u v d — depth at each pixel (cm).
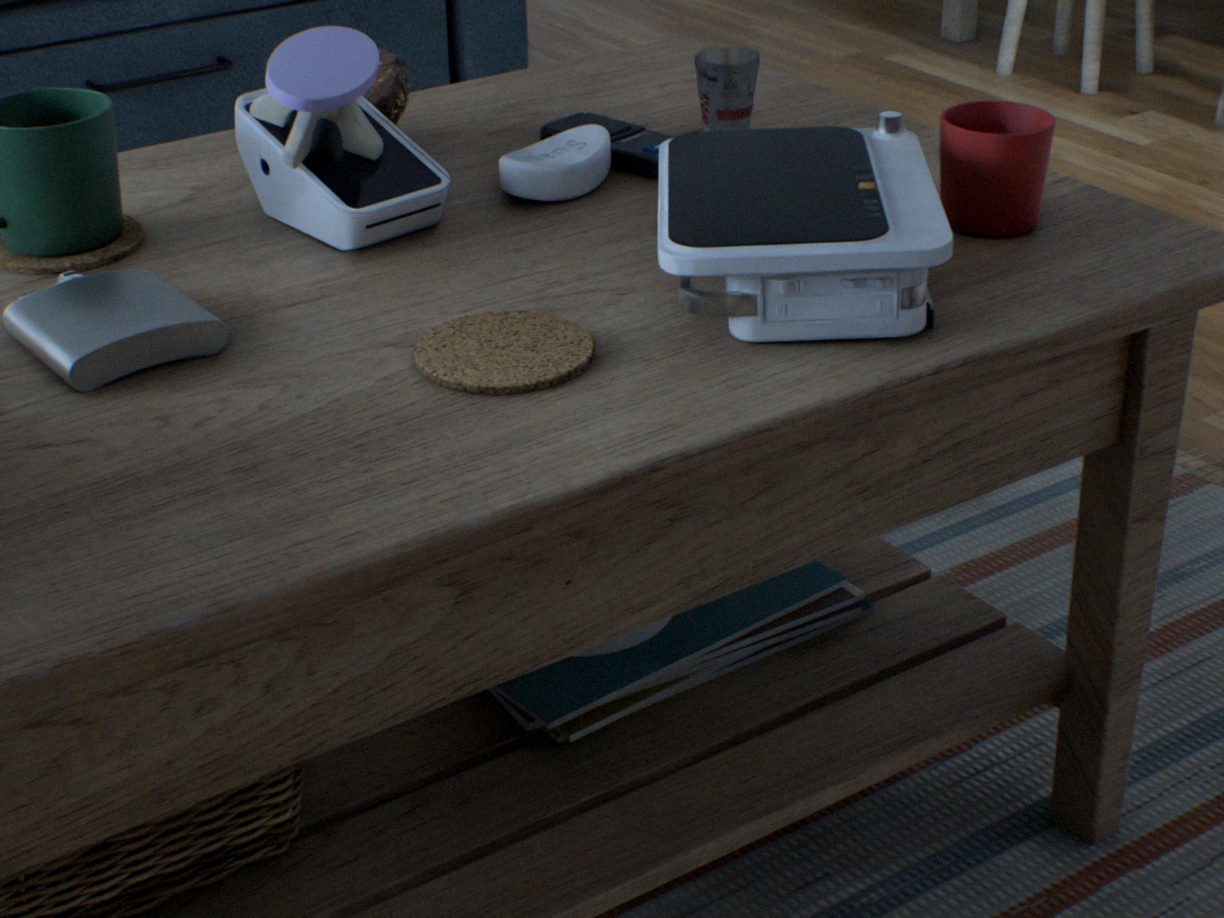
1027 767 146.1
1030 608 166.1
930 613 140.8
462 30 266.6
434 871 116.8
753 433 97.1
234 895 114.4
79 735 85.6
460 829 119.6
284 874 116.0
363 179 119.3
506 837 119.3
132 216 125.3
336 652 92.2
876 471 109.8
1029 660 135.2
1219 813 140.9
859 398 100.6
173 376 103.3
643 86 149.2
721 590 106.2
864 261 101.7
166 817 109.9
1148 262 115.5
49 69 235.2
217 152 136.6
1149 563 127.5
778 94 146.8
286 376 103.1
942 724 128.6
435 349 104.5
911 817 141.0
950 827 139.9
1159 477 124.3
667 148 117.1
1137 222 121.5
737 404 99.2
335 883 115.2
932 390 103.7
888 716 129.5
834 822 140.7
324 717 93.4
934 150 134.5
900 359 103.8
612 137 132.8
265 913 112.9
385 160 121.3
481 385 100.5
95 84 236.8
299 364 104.4
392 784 123.7
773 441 98.1
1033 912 131.7
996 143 115.8
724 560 105.4
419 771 124.9
